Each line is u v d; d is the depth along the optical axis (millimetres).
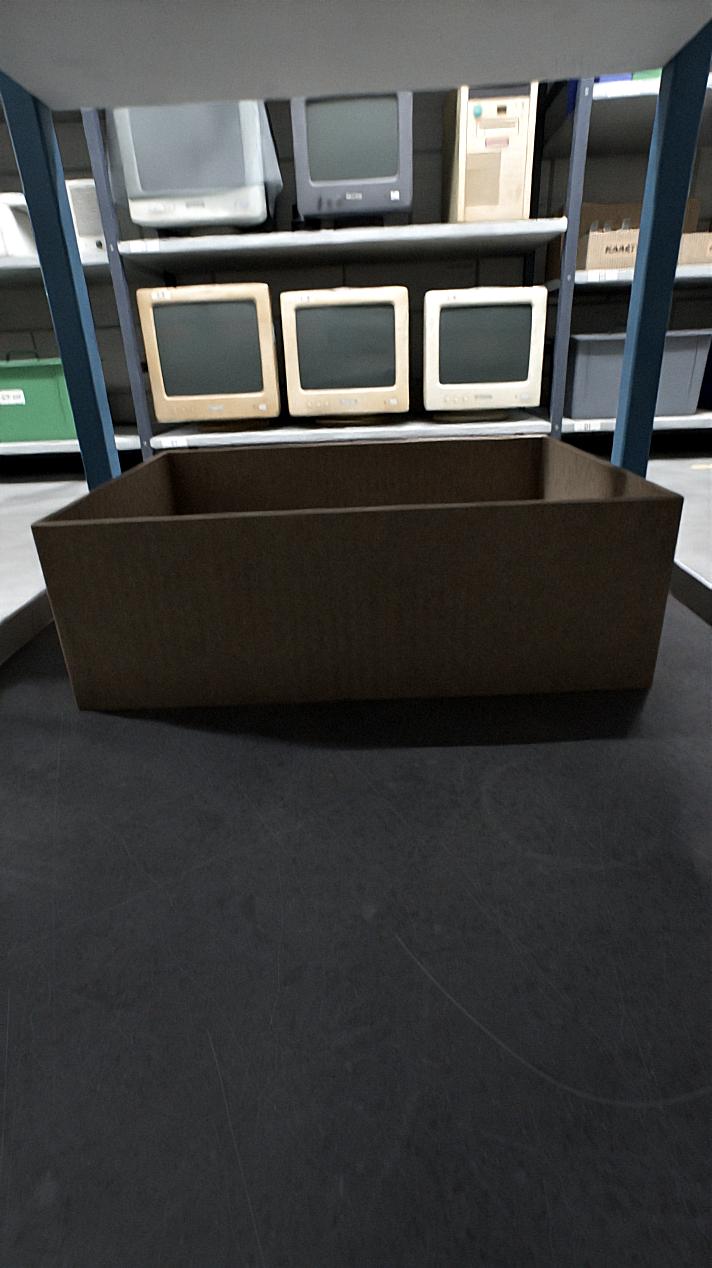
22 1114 149
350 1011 168
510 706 305
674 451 1956
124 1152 141
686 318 2108
